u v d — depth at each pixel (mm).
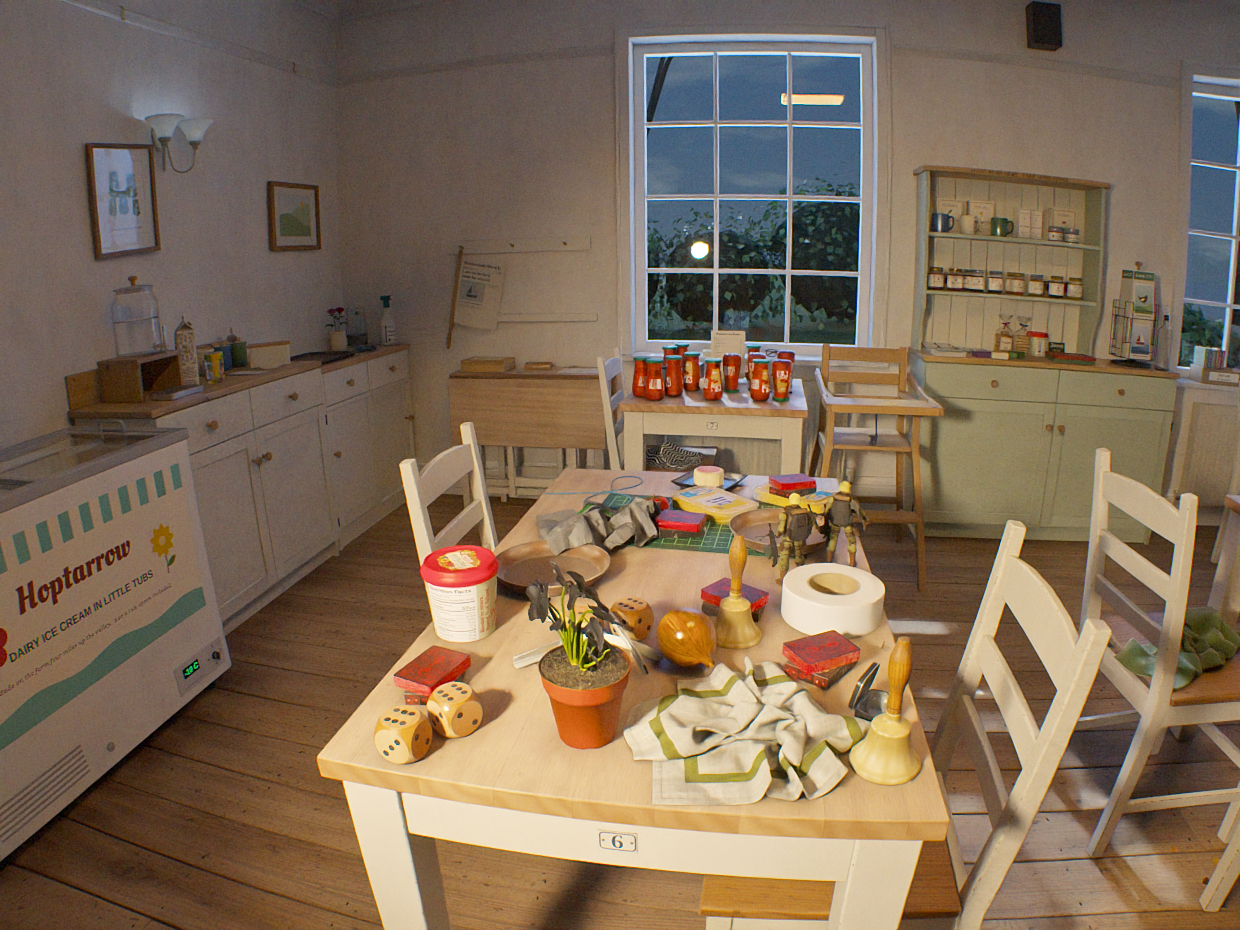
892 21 3031
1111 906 1252
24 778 1333
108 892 1284
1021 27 2913
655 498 1516
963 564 3067
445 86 3473
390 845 812
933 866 937
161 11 2235
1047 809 1580
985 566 3037
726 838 733
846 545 1374
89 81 1985
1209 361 3145
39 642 1411
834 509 1236
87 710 1548
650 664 979
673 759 775
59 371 2055
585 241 3575
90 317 2173
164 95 2355
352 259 3820
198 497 2276
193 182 2616
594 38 3292
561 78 3376
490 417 3577
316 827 1586
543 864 1519
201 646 2021
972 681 1119
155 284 2484
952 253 3291
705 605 1110
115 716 1646
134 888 1308
